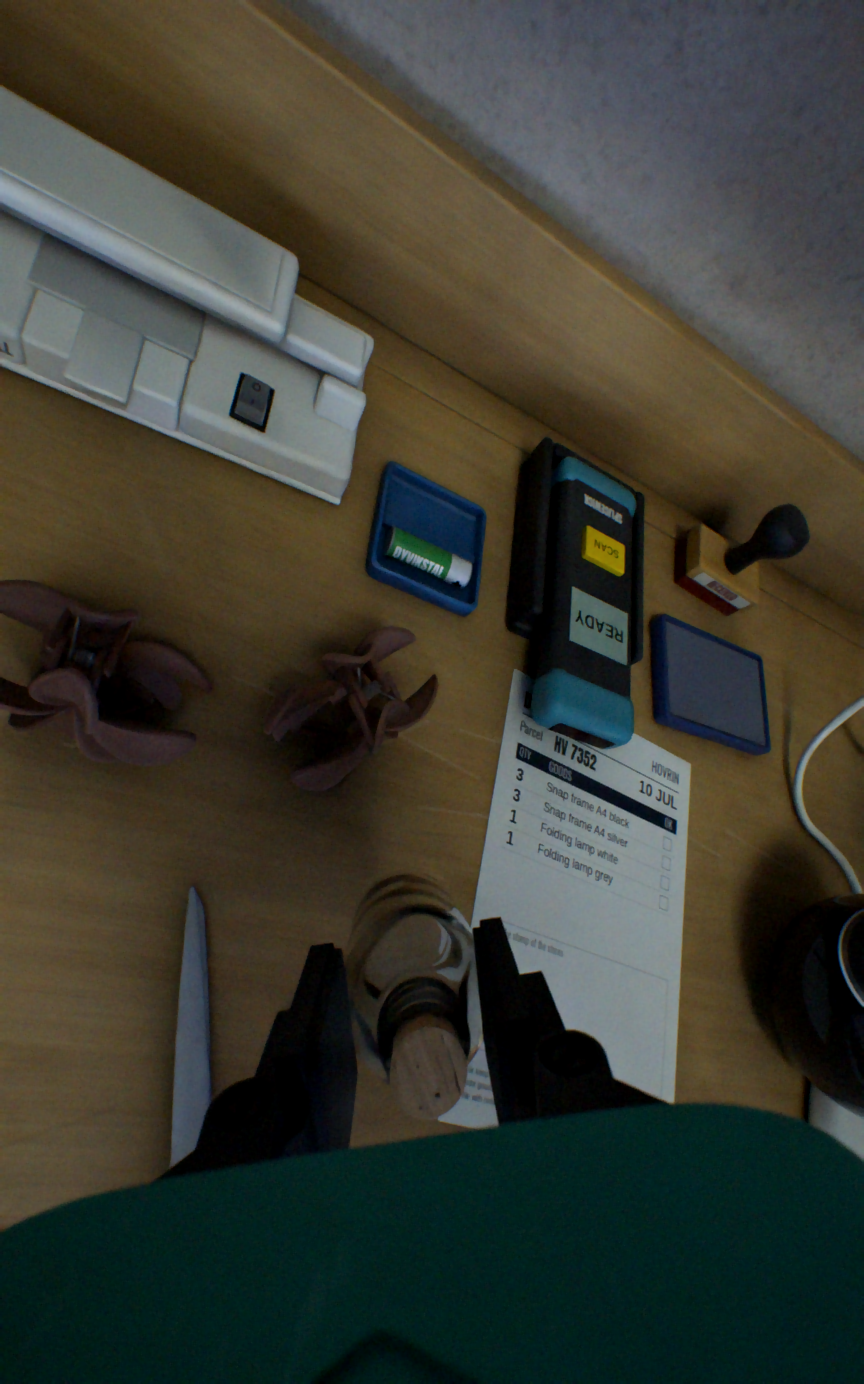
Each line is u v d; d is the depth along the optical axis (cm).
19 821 21.6
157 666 21.0
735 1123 5.8
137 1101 21.3
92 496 25.4
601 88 27.1
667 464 41.0
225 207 30.5
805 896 40.9
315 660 28.3
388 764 28.8
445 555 31.0
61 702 19.7
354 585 30.2
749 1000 36.3
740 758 41.1
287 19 24.5
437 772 30.0
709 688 39.6
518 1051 9.9
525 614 32.2
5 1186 19.2
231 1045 23.1
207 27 24.5
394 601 31.1
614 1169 5.5
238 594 27.3
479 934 13.1
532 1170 5.6
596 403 37.6
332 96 25.9
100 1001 21.5
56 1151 20.0
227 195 30.0
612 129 28.3
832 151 27.8
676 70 26.2
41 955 21.0
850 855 44.4
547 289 31.8
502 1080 10.0
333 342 26.9
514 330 34.1
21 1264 5.4
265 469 28.8
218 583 27.0
